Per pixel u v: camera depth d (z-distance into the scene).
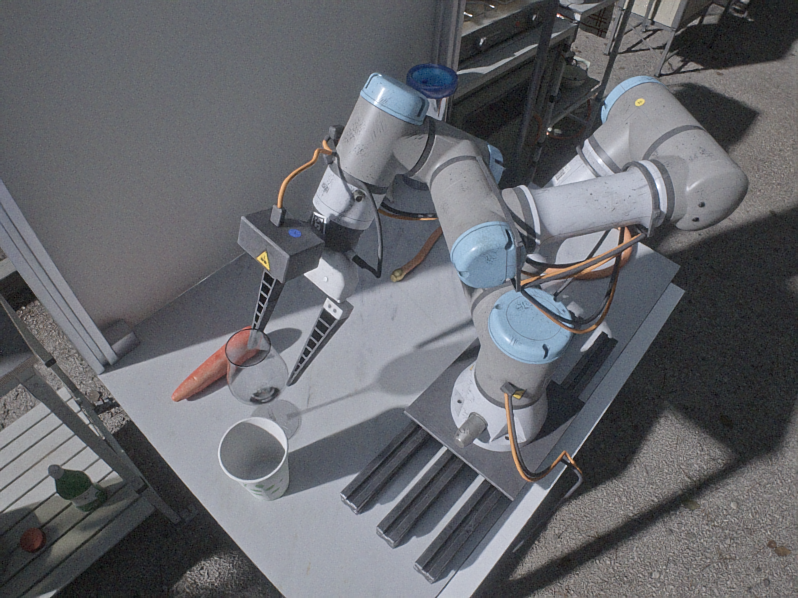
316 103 0.843
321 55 0.791
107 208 0.654
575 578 1.339
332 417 0.725
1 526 1.174
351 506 0.627
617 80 3.080
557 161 2.503
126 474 1.066
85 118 0.565
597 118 2.779
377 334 0.817
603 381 0.784
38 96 0.510
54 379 1.637
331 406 0.736
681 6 2.780
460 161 0.479
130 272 0.741
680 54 3.395
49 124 0.536
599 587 1.325
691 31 3.696
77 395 1.442
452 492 0.666
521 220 0.436
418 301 0.862
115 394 0.728
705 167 0.429
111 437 1.370
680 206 0.442
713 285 2.037
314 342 0.586
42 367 1.662
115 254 0.703
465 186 0.458
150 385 0.741
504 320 0.541
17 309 1.806
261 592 1.286
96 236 0.663
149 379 0.747
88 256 0.670
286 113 0.806
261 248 0.459
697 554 1.381
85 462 1.298
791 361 1.814
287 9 0.694
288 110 0.805
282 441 0.613
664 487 1.506
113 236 0.684
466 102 1.447
